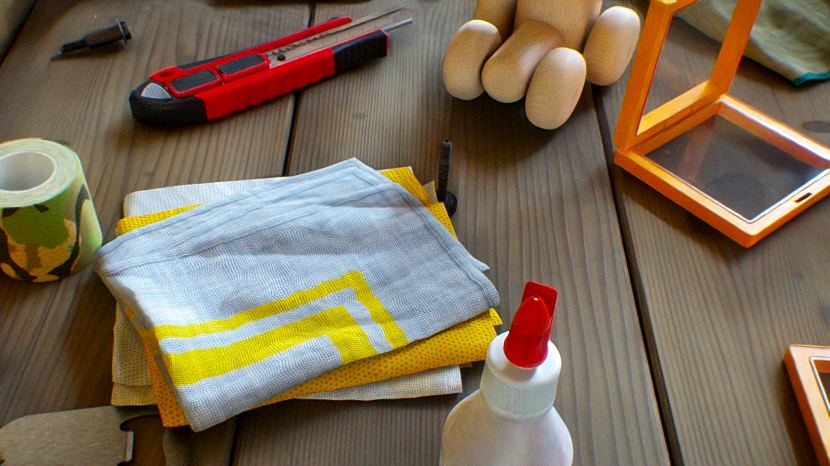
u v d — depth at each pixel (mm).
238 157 522
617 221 495
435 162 523
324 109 556
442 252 449
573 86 518
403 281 434
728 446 395
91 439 387
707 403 410
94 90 563
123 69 580
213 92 533
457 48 529
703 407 408
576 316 443
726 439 397
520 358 288
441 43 609
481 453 314
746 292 457
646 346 437
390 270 439
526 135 542
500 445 310
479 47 528
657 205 500
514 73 518
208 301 422
